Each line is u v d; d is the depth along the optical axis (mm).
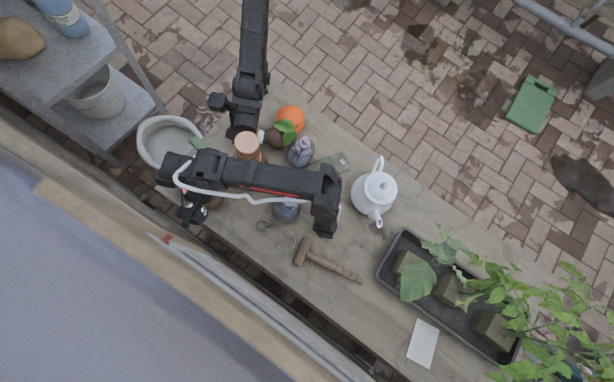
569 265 911
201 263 343
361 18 2345
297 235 1011
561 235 2138
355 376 396
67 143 1815
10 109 1696
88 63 1300
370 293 1000
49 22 1318
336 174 640
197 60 2064
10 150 671
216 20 2156
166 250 270
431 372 971
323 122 1128
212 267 393
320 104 2122
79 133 1446
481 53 2422
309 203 1044
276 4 2262
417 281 842
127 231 231
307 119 1121
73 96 1667
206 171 604
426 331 995
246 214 1003
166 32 2077
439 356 986
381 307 995
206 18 2148
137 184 1813
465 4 2515
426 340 988
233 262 1782
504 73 2407
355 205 1011
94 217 230
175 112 1953
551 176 2240
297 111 1021
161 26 2082
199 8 2158
